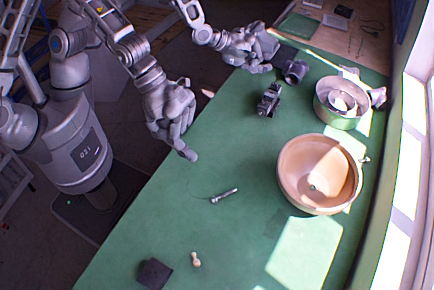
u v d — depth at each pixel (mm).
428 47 905
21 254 1624
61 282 1533
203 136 1112
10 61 680
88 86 1028
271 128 1126
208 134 1117
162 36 2869
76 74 961
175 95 726
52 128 901
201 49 2887
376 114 1164
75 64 954
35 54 2334
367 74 1333
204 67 2701
